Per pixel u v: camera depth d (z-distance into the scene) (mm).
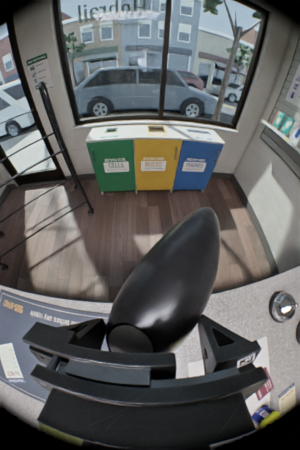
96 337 80
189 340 222
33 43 444
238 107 1117
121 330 79
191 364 190
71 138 1289
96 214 1490
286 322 212
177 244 116
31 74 657
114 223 1434
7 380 103
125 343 74
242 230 1419
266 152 1156
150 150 1185
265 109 1006
